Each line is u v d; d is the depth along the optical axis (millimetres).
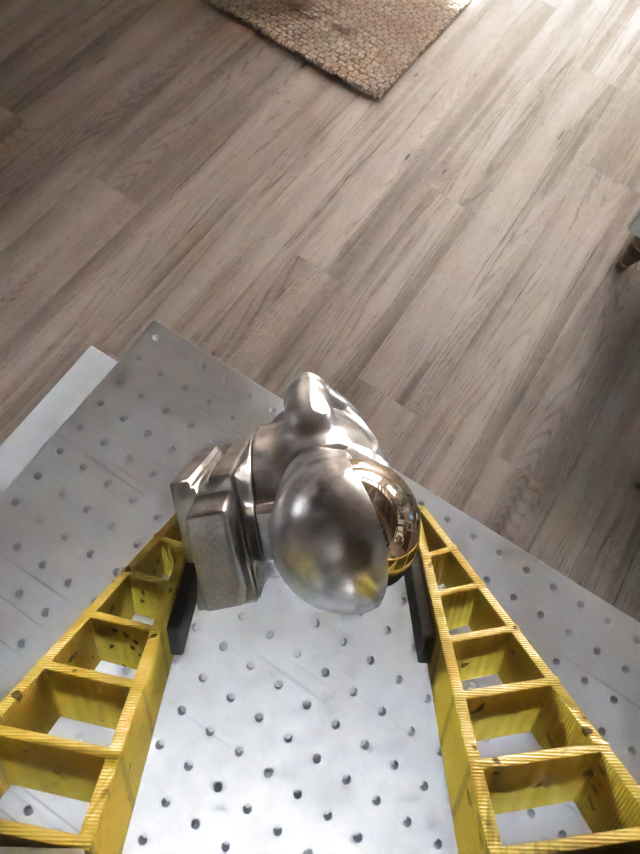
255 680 404
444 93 1749
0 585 411
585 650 430
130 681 74
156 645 79
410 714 405
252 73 1710
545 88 1793
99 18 1734
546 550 1289
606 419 1414
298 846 373
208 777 382
